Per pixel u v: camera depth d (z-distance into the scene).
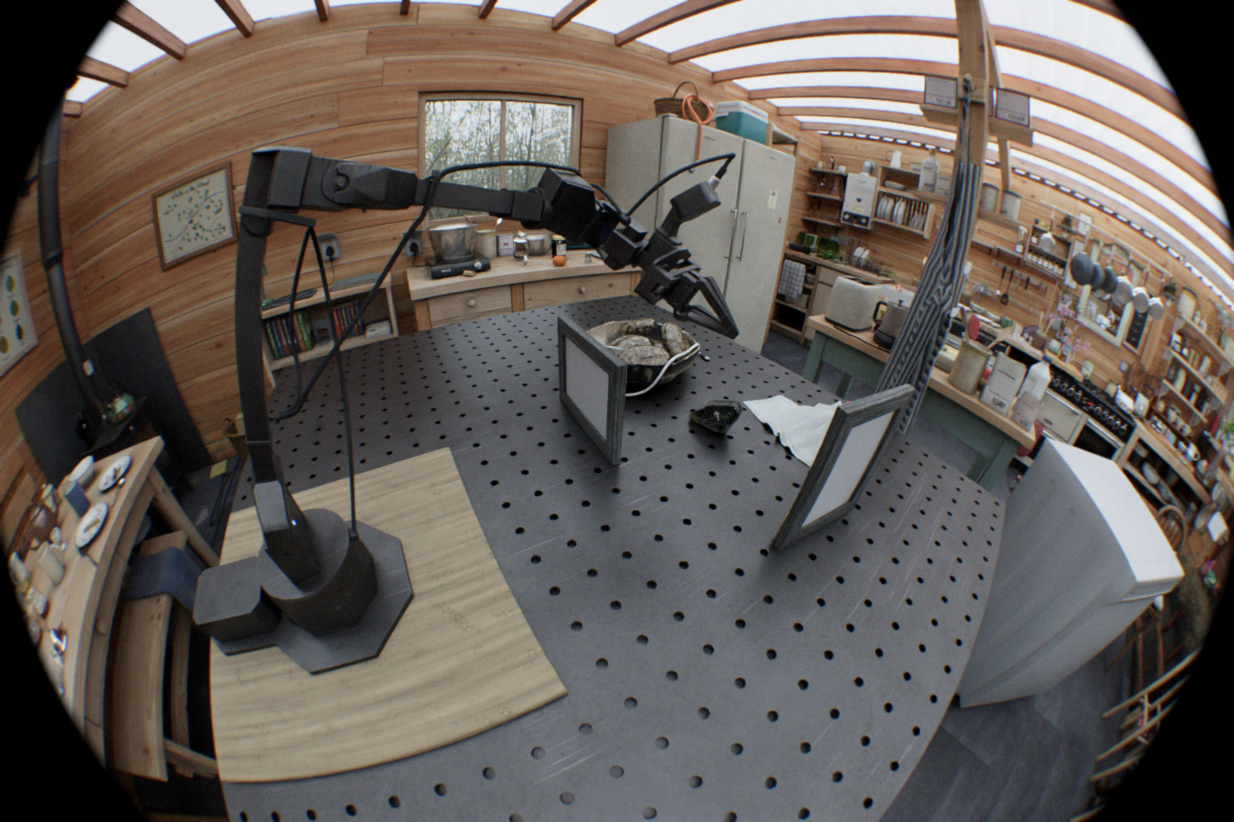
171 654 0.467
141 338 0.845
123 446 0.628
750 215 2.122
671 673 0.307
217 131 0.744
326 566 0.262
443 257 1.560
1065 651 0.352
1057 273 1.441
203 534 1.009
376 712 0.212
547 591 0.375
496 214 0.322
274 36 0.646
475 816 0.158
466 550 0.397
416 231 1.587
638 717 0.259
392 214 1.590
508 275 1.572
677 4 1.171
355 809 0.129
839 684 0.268
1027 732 0.387
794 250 3.286
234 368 1.364
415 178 0.223
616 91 1.849
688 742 0.236
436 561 0.377
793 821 0.152
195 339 1.135
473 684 0.262
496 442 0.597
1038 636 0.447
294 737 0.155
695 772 0.210
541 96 1.679
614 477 0.544
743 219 2.107
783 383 0.839
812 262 3.128
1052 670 0.400
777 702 0.263
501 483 0.517
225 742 0.104
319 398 0.669
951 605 0.319
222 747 0.097
